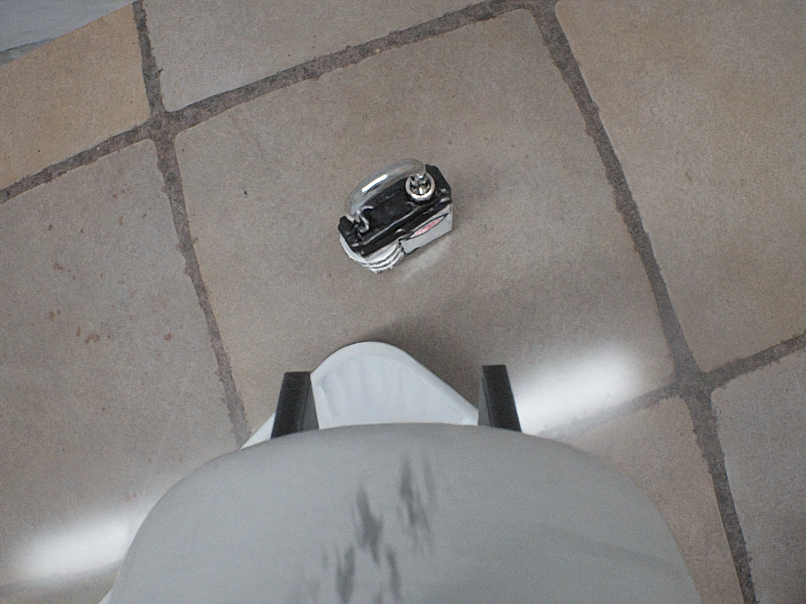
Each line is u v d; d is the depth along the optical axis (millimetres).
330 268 185
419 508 54
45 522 180
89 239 190
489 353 180
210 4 199
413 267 184
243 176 190
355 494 55
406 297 183
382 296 183
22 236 192
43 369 186
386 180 118
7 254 192
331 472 59
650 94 187
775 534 168
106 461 181
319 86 192
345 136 190
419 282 183
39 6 181
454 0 194
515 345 180
